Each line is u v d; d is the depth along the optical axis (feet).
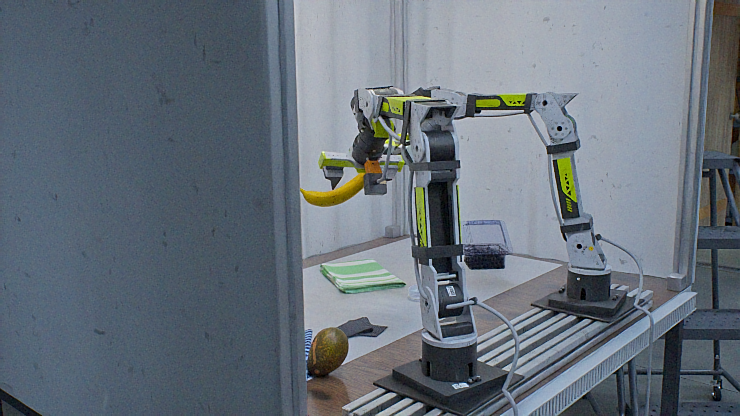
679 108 6.206
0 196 4.060
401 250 7.607
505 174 7.390
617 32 6.432
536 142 7.111
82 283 3.602
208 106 2.687
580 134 6.812
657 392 10.273
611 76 6.536
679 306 5.814
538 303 5.417
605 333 5.111
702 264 16.590
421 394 3.958
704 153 9.454
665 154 6.353
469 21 7.418
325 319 5.582
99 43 3.176
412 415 3.805
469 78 7.522
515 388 4.239
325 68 7.256
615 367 4.955
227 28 2.557
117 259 3.371
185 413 3.182
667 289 6.198
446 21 7.611
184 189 2.934
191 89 2.794
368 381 4.488
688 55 5.925
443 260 4.188
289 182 2.664
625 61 6.415
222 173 2.685
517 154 7.269
